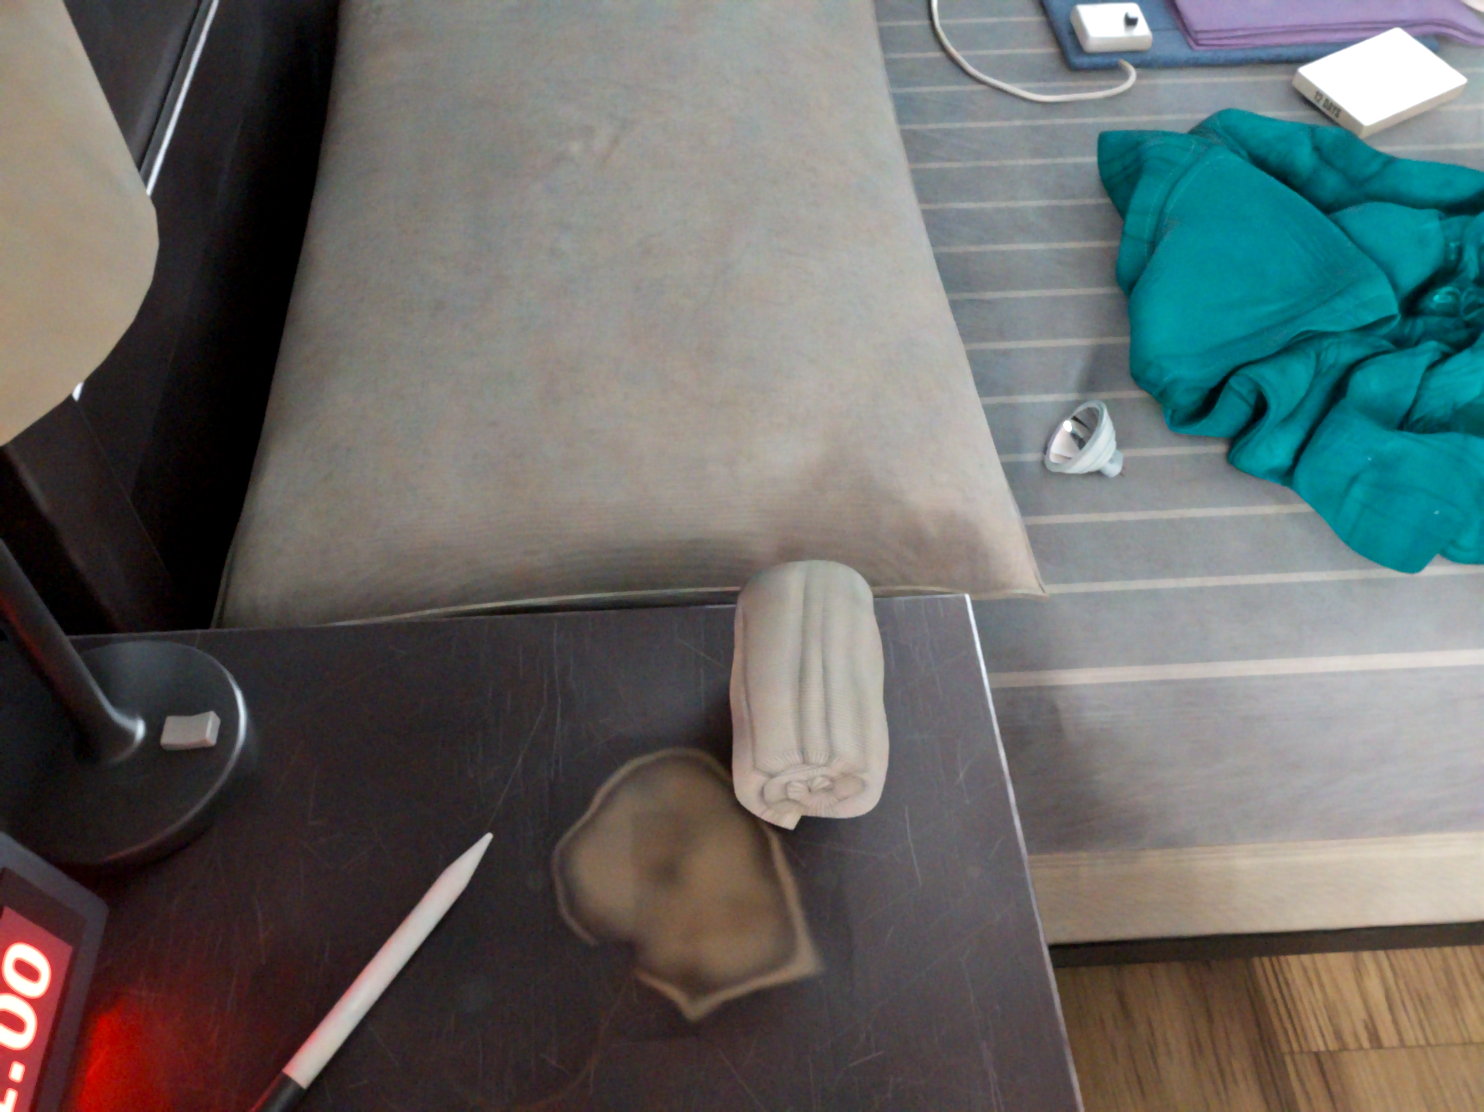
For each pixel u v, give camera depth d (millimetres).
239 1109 422
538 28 853
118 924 461
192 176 741
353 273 727
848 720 452
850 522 652
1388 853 913
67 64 295
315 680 525
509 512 643
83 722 467
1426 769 784
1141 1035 1175
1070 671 720
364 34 905
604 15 858
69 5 620
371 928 460
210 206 768
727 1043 435
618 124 777
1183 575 748
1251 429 766
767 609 484
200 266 775
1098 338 872
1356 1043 1172
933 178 984
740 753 460
